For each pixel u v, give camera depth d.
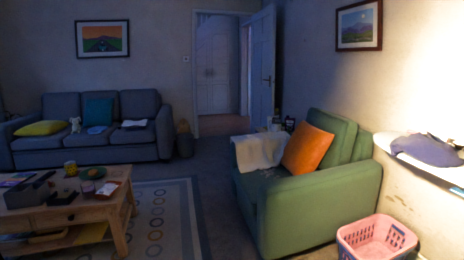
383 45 1.407
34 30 2.458
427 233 1.101
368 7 1.470
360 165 1.356
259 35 3.195
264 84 3.133
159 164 2.573
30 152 1.979
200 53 4.850
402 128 1.297
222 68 5.081
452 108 0.993
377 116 1.495
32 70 2.525
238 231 1.547
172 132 2.916
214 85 5.084
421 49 1.143
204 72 4.954
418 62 1.169
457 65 0.957
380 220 1.362
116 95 2.770
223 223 1.629
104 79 2.913
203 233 1.492
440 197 1.044
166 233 1.452
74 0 2.575
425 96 1.139
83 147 2.190
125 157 2.380
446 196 1.013
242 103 5.055
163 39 3.127
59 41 2.595
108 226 1.269
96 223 1.270
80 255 1.160
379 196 1.469
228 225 1.609
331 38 1.943
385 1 1.348
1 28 2.321
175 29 3.162
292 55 2.667
